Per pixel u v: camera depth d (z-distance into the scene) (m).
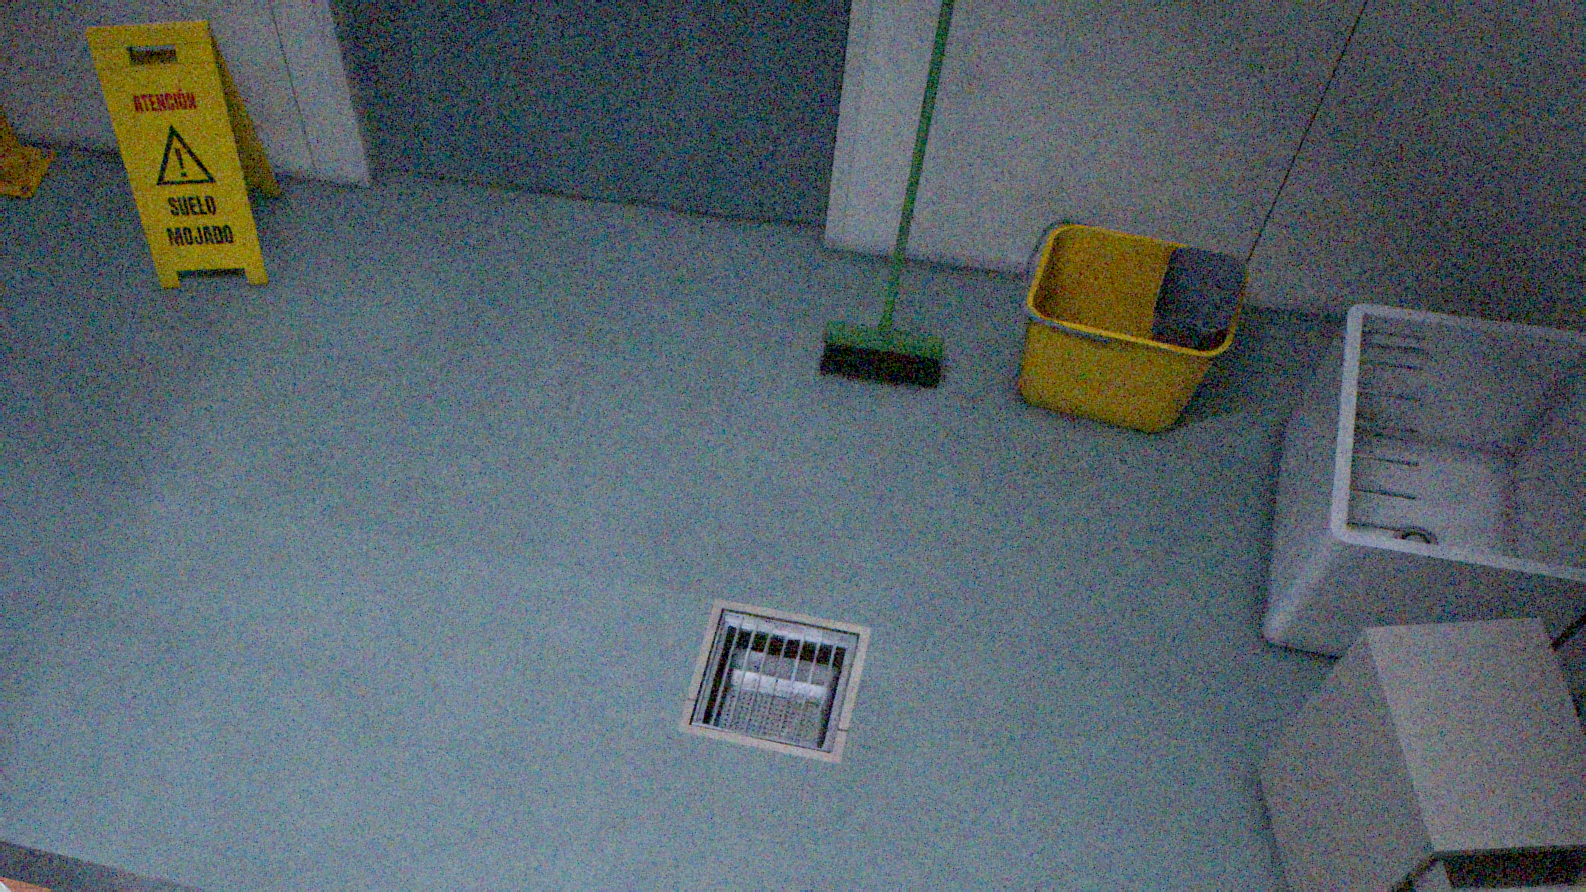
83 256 3.569
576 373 3.266
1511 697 2.205
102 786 2.904
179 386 3.354
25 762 2.945
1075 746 2.756
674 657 2.919
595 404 3.222
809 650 3.013
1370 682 2.268
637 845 2.746
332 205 3.570
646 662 2.919
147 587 3.110
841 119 3.050
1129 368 2.906
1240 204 2.972
